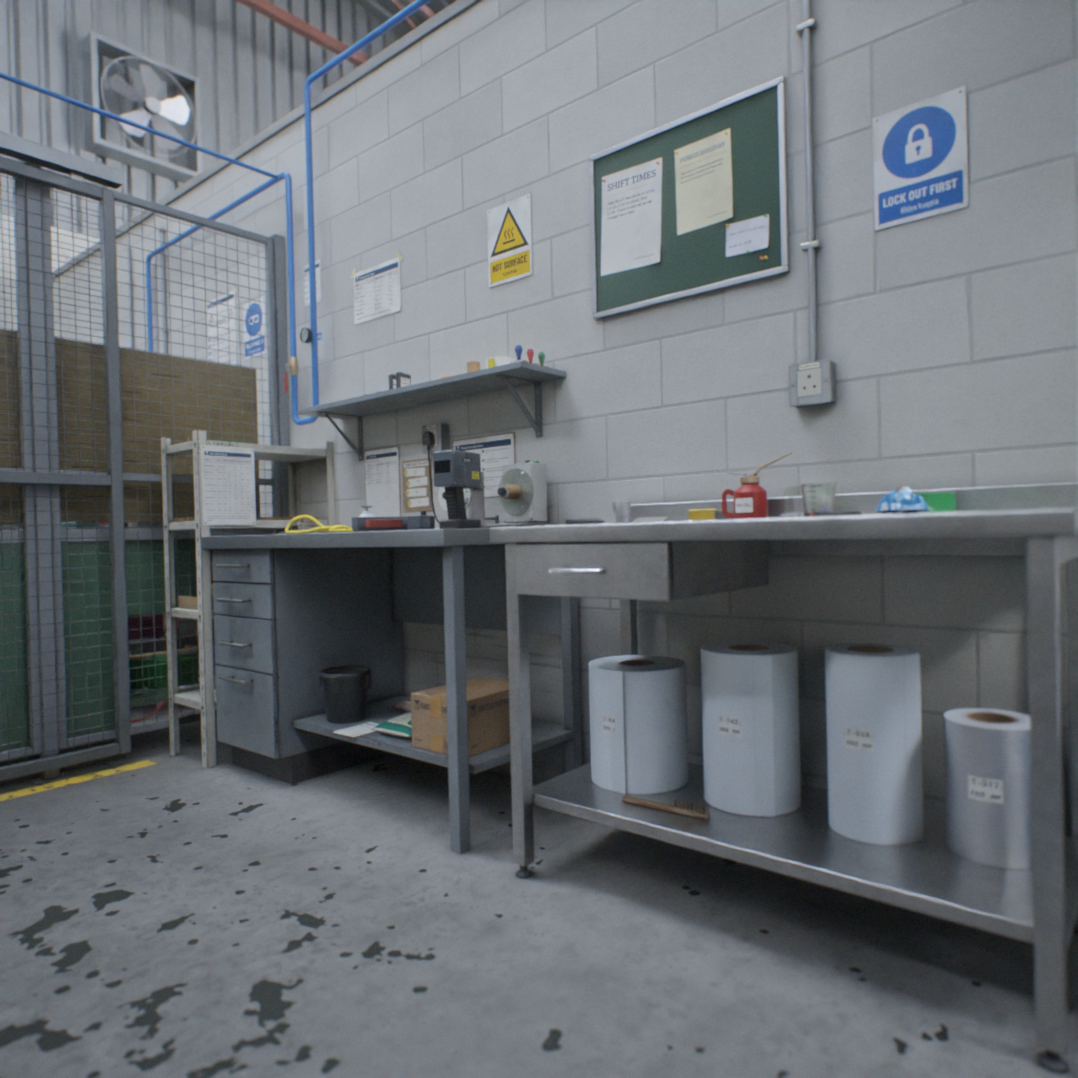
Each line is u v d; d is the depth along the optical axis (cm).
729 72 208.4
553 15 246.8
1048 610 116.5
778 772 171.4
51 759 271.0
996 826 142.8
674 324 221.1
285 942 160.9
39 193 274.8
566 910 171.4
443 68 280.1
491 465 268.7
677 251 218.5
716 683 175.6
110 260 288.0
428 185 286.8
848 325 189.7
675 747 190.0
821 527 135.9
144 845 214.2
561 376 245.1
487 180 267.3
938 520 123.7
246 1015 136.5
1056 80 161.2
